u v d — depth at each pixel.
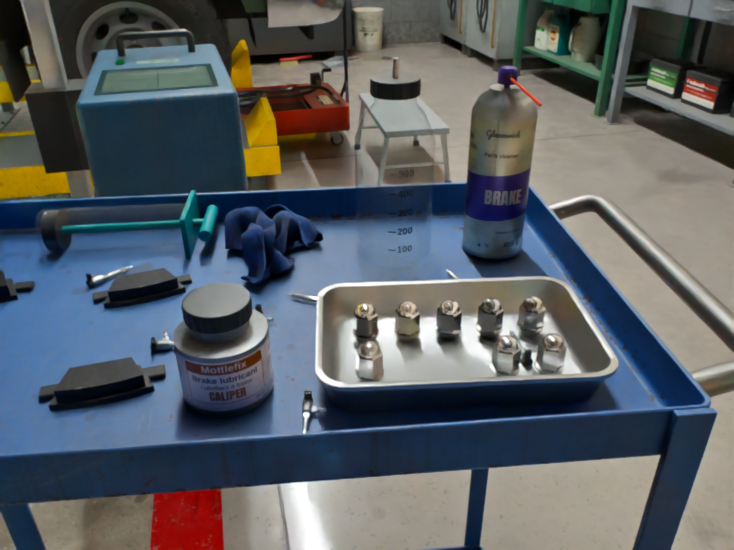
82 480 0.405
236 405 0.471
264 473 0.416
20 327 0.584
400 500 1.431
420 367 0.522
